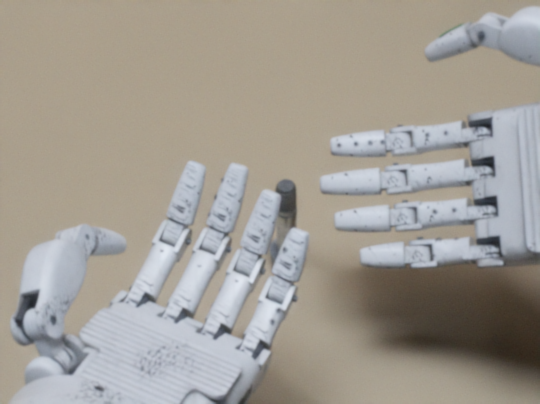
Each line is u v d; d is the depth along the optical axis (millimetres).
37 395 438
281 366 684
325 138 793
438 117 803
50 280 505
